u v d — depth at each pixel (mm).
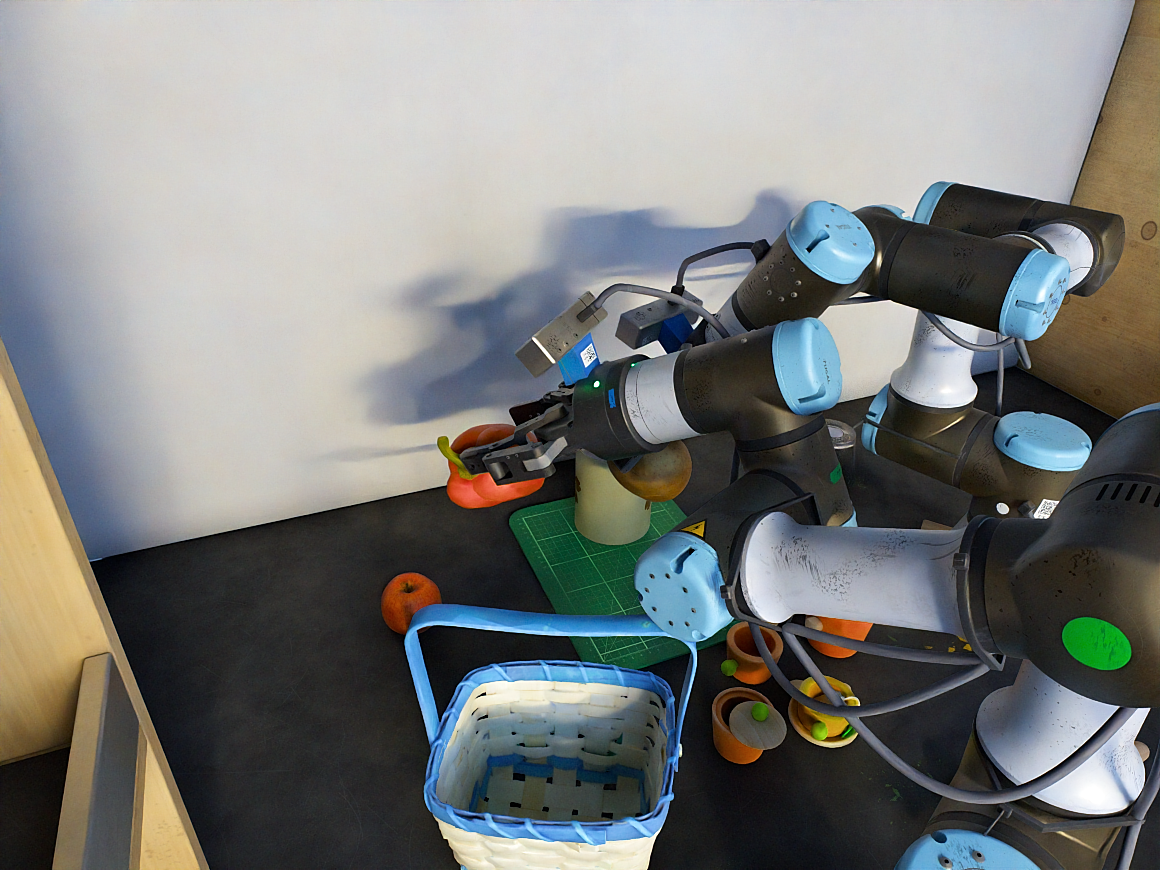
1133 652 304
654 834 563
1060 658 326
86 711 344
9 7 681
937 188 784
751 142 1018
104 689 355
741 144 1014
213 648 837
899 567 383
